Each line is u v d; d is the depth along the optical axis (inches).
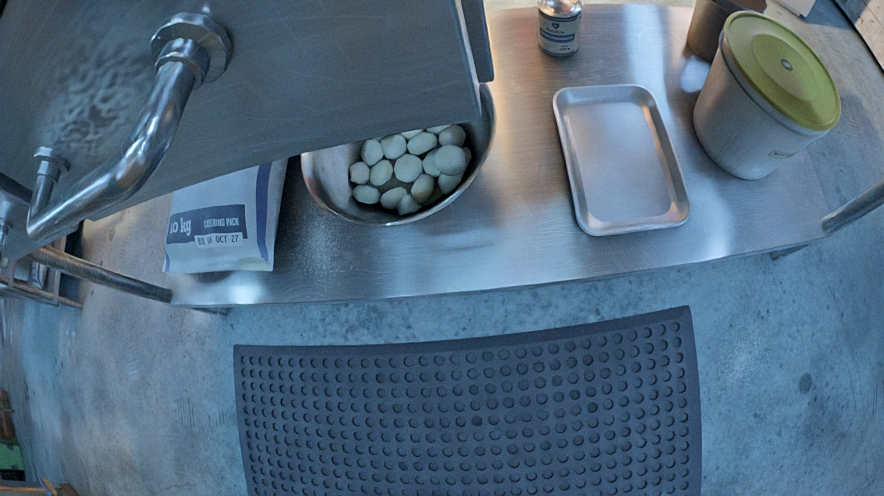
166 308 35.72
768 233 19.98
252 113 4.36
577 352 27.80
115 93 3.06
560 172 23.69
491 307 30.30
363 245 24.22
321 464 27.53
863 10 27.32
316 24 3.18
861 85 30.12
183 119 4.08
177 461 29.13
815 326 23.99
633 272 21.15
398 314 31.28
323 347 31.19
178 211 22.98
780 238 19.68
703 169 22.18
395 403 28.66
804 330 24.23
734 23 15.83
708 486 21.95
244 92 3.93
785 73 14.32
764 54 14.88
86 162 4.14
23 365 42.32
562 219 22.71
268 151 5.31
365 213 22.80
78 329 38.77
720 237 20.61
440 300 31.12
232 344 32.77
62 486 25.27
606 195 22.36
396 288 22.96
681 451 23.49
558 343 28.27
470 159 23.24
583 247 21.97
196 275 25.98
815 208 19.63
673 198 21.49
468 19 4.31
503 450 26.19
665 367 26.11
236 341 32.80
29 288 26.80
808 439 20.47
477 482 25.56
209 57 2.97
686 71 24.82
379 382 29.40
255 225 22.51
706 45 23.38
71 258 14.88
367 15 3.19
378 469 26.89
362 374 29.76
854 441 18.08
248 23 2.92
